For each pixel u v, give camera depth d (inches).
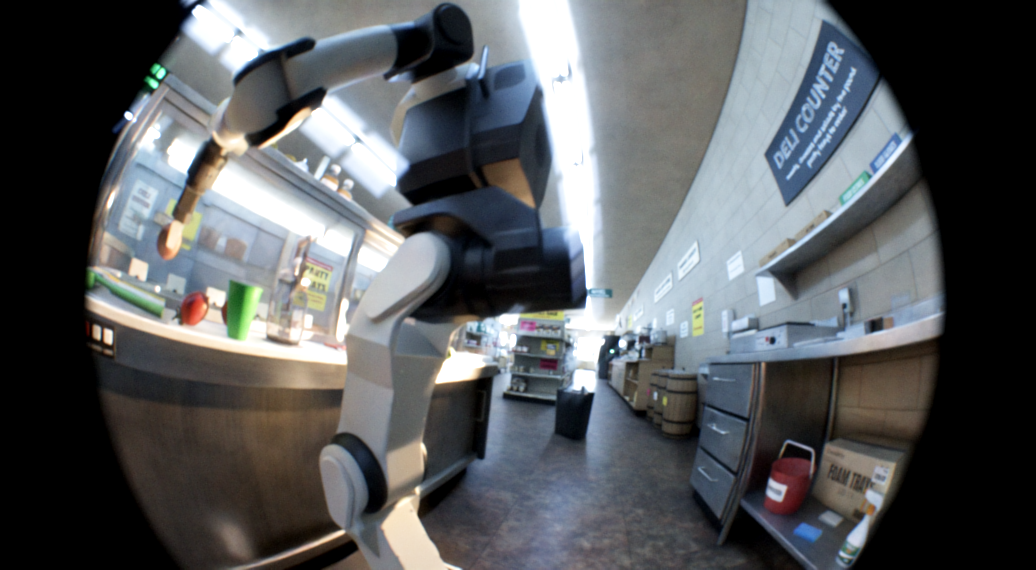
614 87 64.09
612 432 100.48
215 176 7.33
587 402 93.78
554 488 50.48
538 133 14.52
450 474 41.98
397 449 12.30
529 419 119.10
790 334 23.62
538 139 14.75
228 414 8.95
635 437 91.43
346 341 12.28
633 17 34.49
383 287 11.54
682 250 128.28
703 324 97.11
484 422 55.86
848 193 10.64
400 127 14.17
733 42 25.81
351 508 9.04
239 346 9.74
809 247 24.67
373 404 11.97
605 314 487.51
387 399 11.80
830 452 10.26
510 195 12.01
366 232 32.99
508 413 127.57
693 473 38.64
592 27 42.29
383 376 11.79
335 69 6.29
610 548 26.57
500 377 309.74
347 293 29.69
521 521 36.08
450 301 12.25
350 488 9.24
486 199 12.31
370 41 6.62
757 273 42.88
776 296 44.02
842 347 8.96
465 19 8.79
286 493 12.01
